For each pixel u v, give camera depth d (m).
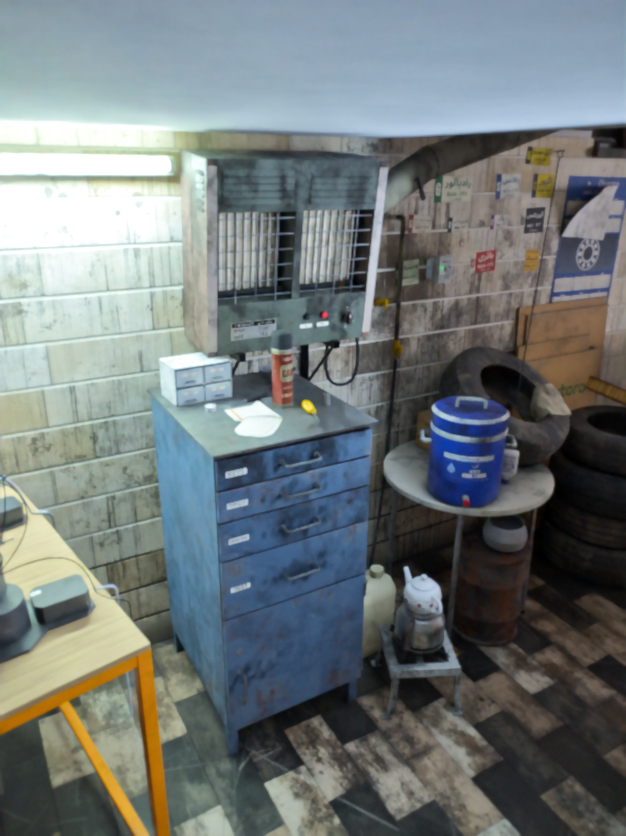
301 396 2.086
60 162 1.795
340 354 2.565
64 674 1.254
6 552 1.644
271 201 1.914
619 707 2.293
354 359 2.607
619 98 0.935
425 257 2.618
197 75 0.739
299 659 2.070
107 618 1.409
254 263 2.090
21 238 1.870
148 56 0.612
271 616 1.949
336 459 1.876
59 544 1.681
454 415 2.240
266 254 2.097
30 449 2.080
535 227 2.867
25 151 1.805
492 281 2.844
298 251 2.041
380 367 2.688
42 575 1.554
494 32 0.486
